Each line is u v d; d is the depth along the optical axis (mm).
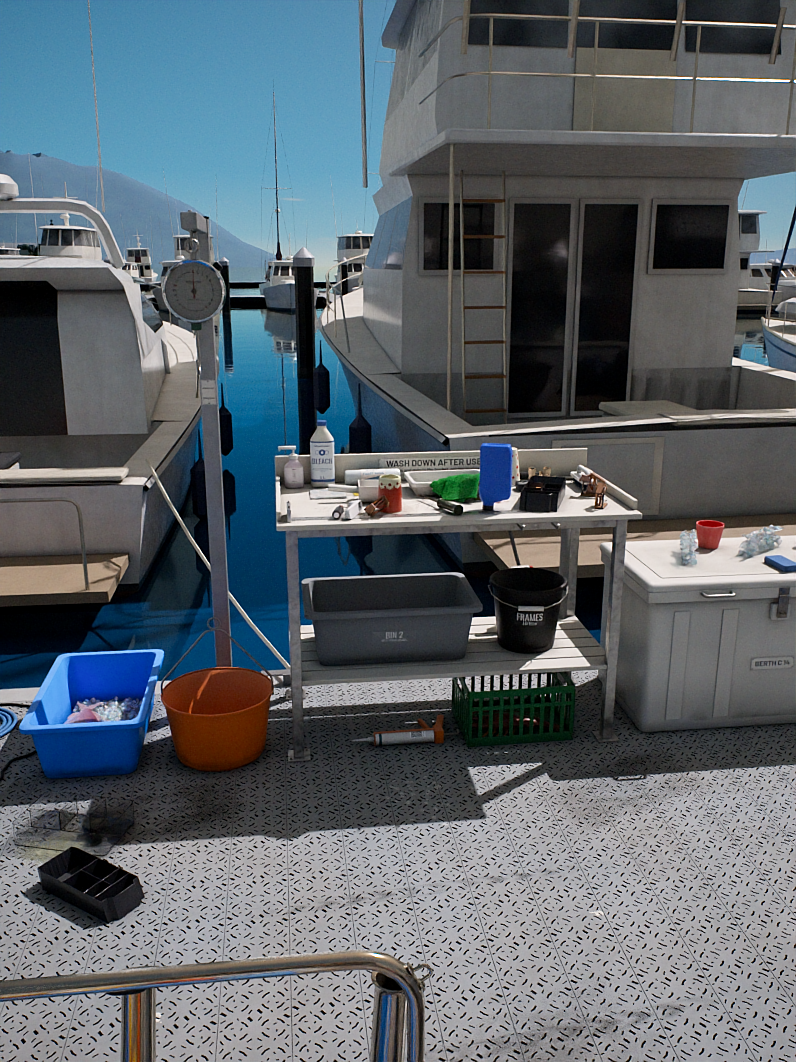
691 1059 2073
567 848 2824
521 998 2246
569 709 3481
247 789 3144
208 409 3421
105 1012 2205
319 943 2429
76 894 2551
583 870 2721
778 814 2998
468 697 3369
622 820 2967
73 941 2437
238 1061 2069
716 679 3492
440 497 3409
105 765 3207
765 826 2934
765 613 3445
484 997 2249
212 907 2566
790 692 3552
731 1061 2068
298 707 3282
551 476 3636
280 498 3396
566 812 3010
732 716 3550
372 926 2491
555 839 2869
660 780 3197
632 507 3234
